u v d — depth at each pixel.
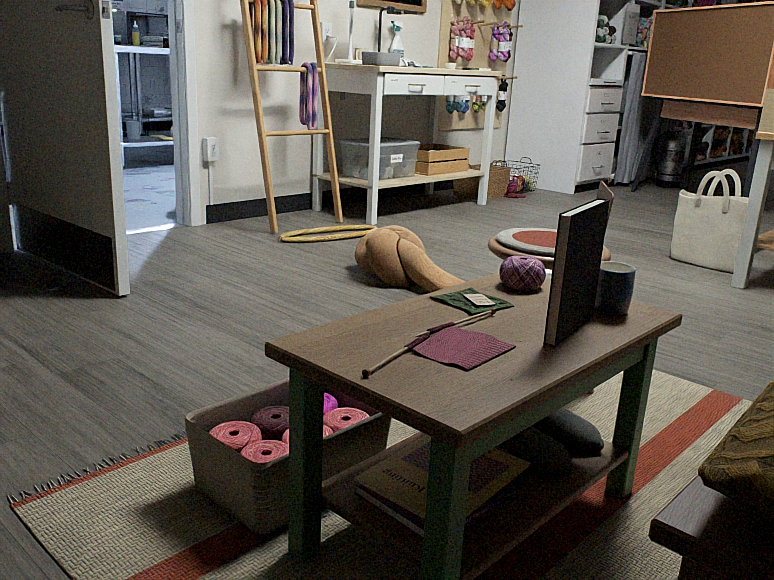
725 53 4.653
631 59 6.007
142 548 1.325
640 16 5.889
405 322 1.328
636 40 5.650
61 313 2.478
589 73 5.166
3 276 2.837
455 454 0.999
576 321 1.321
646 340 1.345
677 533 0.744
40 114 2.772
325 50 4.190
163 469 1.578
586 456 1.486
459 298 1.462
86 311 2.509
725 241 3.406
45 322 2.390
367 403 1.054
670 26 5.135
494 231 4.056
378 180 4.005
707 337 2.569
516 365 1.162
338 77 4.025
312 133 3.877
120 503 1.452
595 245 1.323
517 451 1.438
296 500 1.283
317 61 3.912
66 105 2.621
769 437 0.775
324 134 4.341
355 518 1.250
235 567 1.288
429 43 4.824
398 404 1.012
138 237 3.529
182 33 3.515
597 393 2.064
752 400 2.082
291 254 3.368
